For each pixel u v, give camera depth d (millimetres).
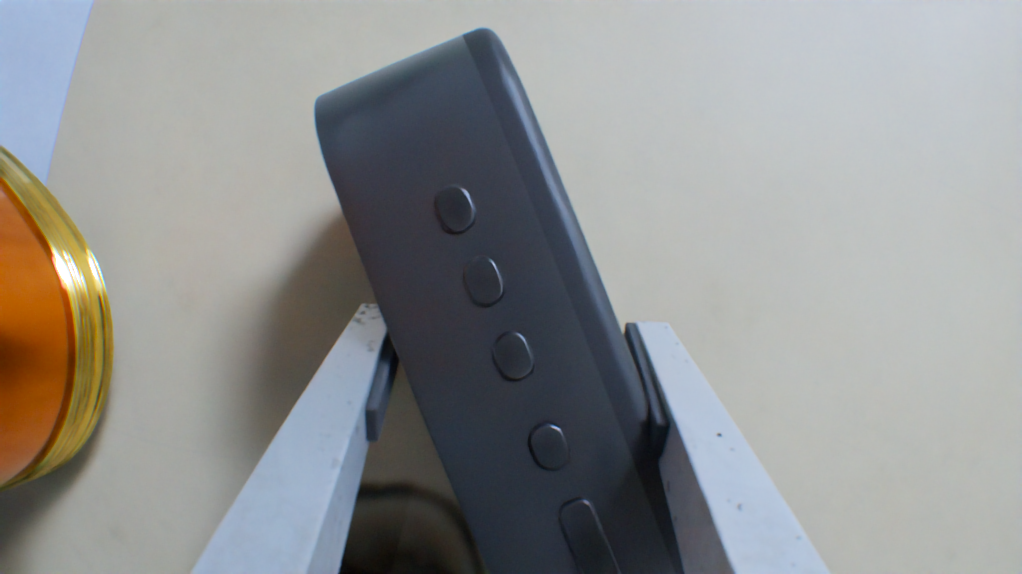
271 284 171
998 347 162
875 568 165
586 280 103
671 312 166
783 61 164
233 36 171
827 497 165
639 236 166
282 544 68
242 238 171
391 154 105
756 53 164
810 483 165
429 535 169
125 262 173
